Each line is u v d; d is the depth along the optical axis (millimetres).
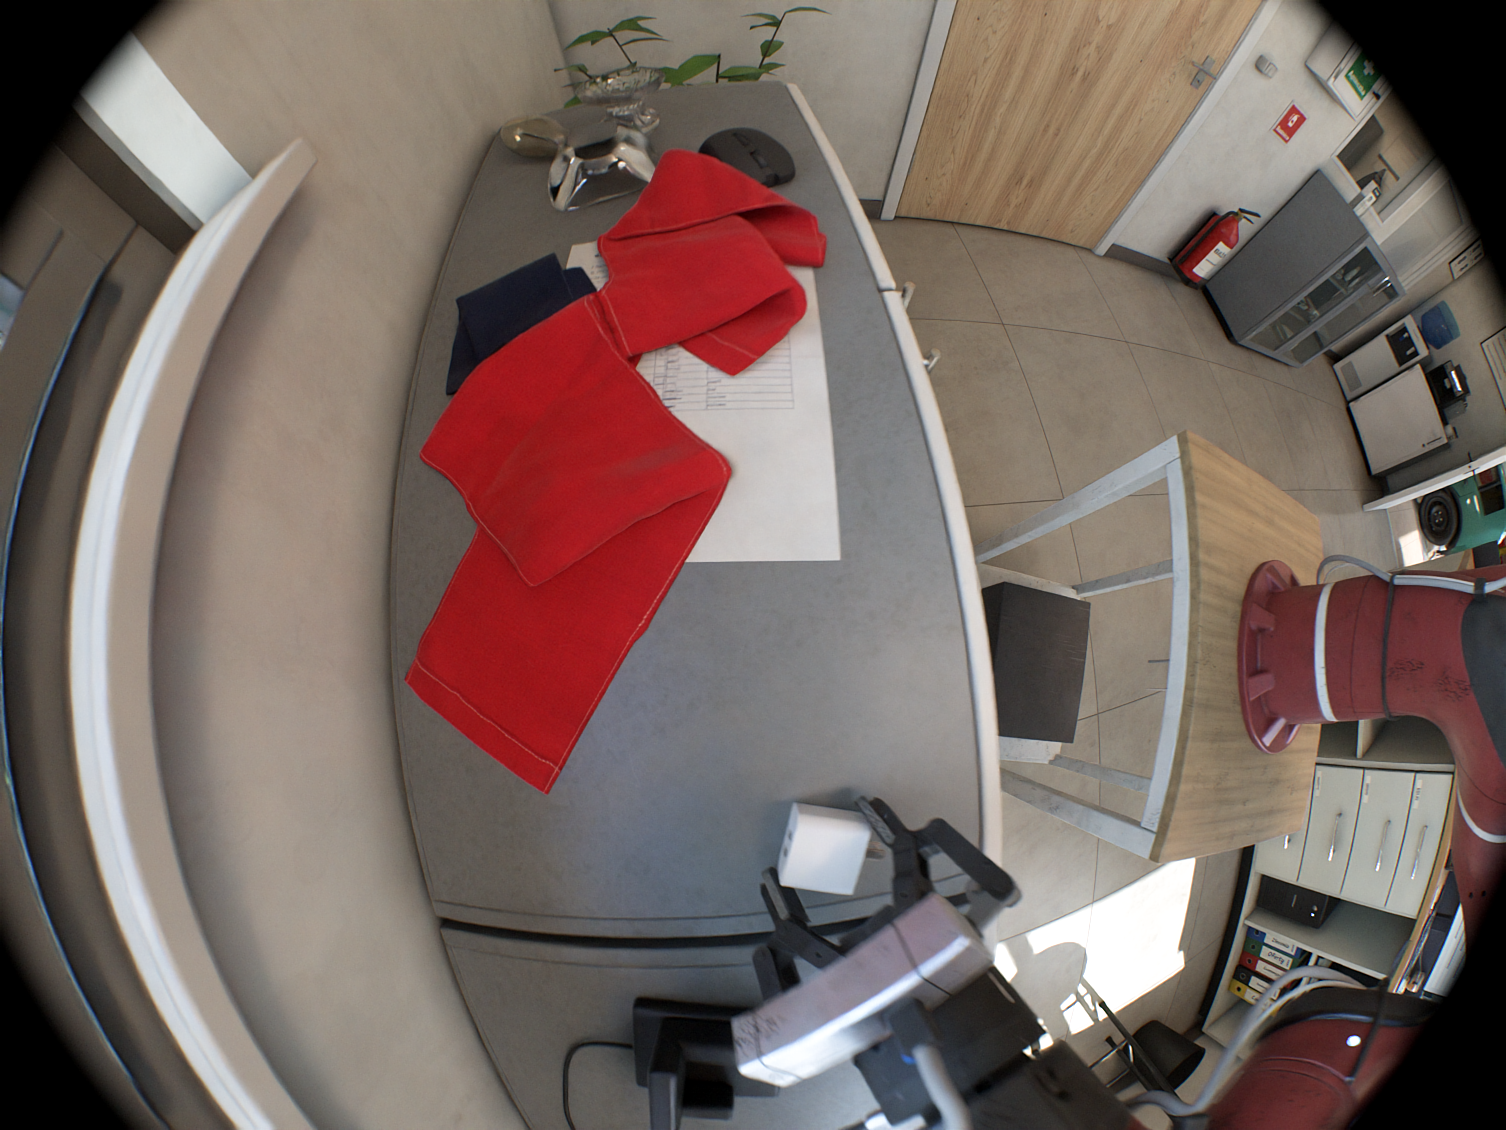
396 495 301
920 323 1188
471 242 346
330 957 146
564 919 251
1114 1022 710
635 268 312
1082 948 875
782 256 311
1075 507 519
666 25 558
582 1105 216
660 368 311
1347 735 565
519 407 301
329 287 208
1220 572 289
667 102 385
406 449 309
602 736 272
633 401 303
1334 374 1240
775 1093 208
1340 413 1182
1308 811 585
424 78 219
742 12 536
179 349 85
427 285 335
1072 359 1171
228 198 101
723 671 277
